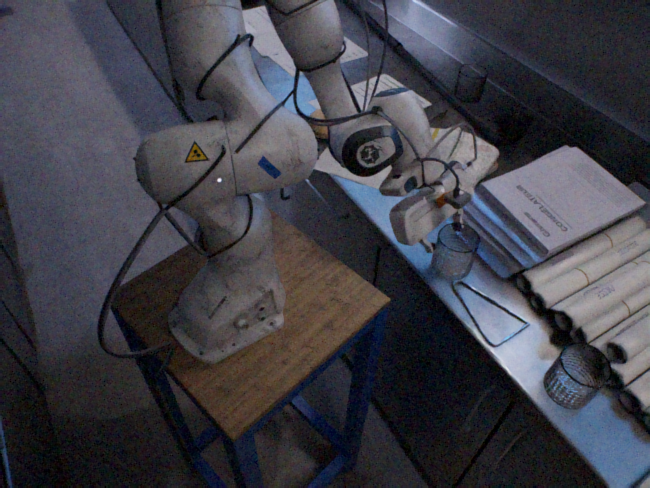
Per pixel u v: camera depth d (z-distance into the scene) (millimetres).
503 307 1001
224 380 858
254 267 836
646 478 750
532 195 1076
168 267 1020
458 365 1116
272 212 1135
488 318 989
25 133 2833
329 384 1862
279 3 806
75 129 2870
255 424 832
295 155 702
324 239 1546
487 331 968
